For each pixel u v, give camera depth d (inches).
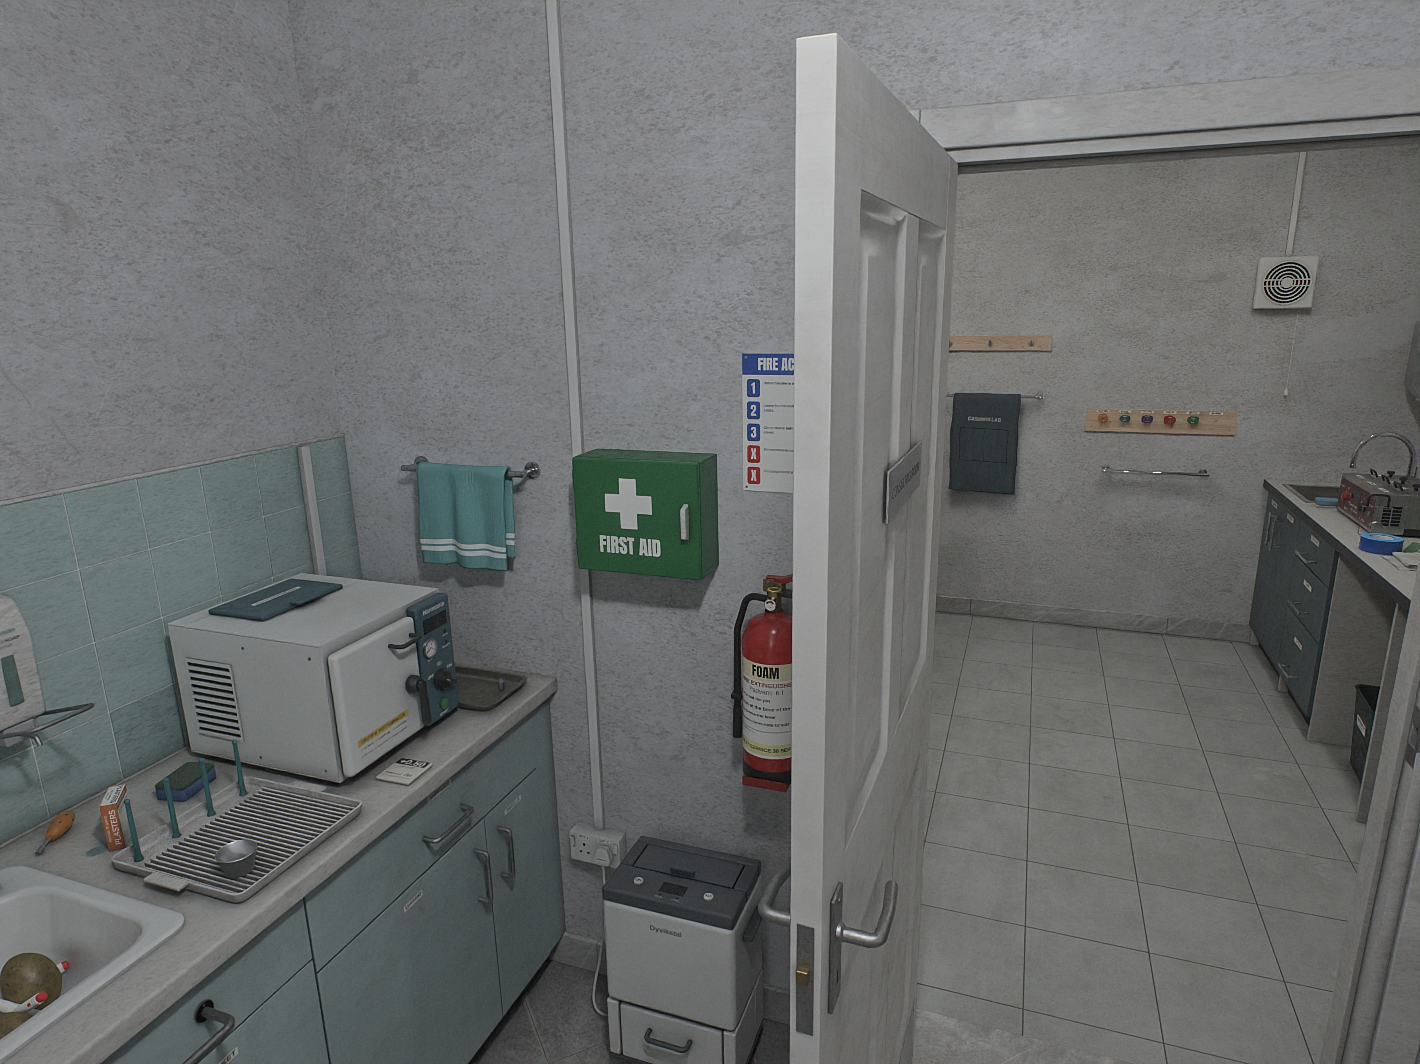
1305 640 144.81
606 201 74.29
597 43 71.24
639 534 75.56
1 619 58.12
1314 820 120.80
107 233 66.35
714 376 74.77
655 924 76.46
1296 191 160.54
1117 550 187.24
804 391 35.48
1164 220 169.43
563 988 93.78
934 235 58.40
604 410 79.23
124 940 54.45
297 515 85.15
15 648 58.63
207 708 71.27
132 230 68.15
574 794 91.47
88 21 63.95
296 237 83.11
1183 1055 84.03
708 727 83.69
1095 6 58.90
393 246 82.73
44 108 61.59
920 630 68.20
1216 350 171.75
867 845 51.50
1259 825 119.92
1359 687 133.17
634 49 70.32
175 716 74.26
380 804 66.32
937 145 54.68
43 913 56.78
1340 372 165.57
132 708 70.57
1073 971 94.74
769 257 70.65
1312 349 166.22
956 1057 84.31
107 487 67.37
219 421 76.67
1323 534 137.22
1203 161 164.91
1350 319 163.00
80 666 66.40
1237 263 167.01
